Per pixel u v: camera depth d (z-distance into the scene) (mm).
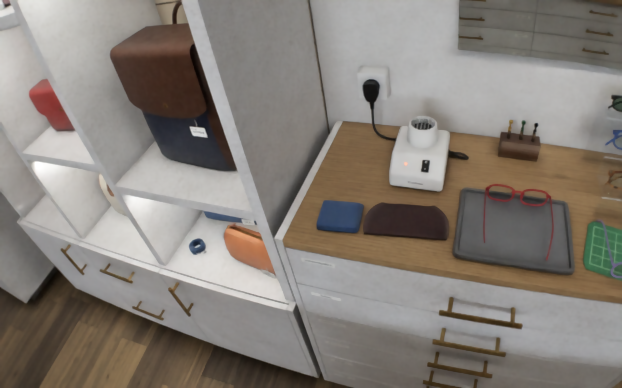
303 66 914
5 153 1418
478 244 730
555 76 799
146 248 1308
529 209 769
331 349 1165
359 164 963
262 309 1122
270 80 775
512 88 862
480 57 842
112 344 1705
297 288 954
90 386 1550
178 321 1534
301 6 853
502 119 928
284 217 935
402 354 1029
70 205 1311
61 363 1646
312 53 952
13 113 1045
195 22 557
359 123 1088
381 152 984
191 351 1643
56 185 1243
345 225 809
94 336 1747
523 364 867
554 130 890
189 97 799
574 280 642
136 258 1280
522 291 679
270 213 862
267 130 795
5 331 1810
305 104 958
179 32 790
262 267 1140
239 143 711
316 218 857
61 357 1671
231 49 632
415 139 852
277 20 761
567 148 896
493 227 753
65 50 781
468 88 907
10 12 682
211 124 849
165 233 1220
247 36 670
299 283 936
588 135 859
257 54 712
